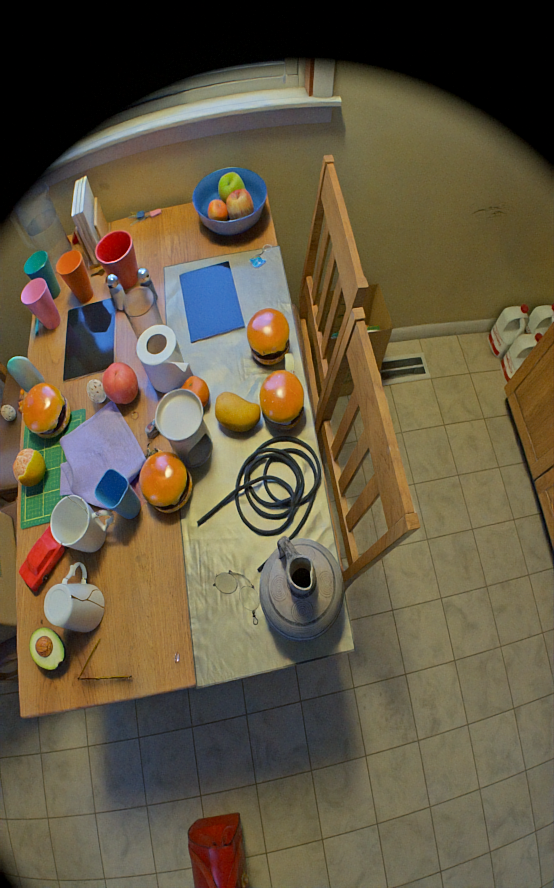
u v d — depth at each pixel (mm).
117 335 900
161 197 997
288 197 1091
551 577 1577
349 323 754
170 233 984
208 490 814
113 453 825
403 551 1580
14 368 747
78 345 885
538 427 1483
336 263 864
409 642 1498
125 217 1018
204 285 932
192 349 893
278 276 952
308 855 1314
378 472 729
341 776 1380
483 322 1785
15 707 1381
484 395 1767
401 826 1345
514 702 1457
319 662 1470
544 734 1430
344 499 988
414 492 1641
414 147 995
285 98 821
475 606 1539
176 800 1340
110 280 837
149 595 762
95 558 775
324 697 1442
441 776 1389
